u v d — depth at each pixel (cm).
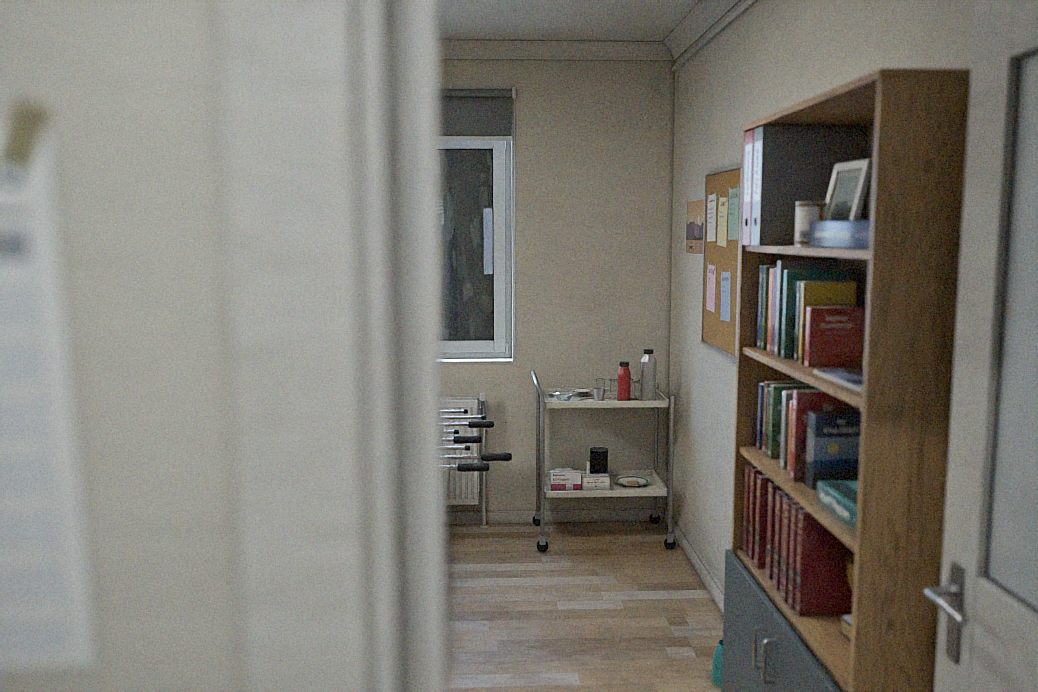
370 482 49.4
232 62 45.1
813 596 221.1
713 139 405.9
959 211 169.4
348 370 47.4
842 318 220.3
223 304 47.8
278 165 45.9
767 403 252.1
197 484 49.0
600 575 435.4
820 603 221.5
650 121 490.4
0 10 45.4
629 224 497.0
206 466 48.9
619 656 352.2
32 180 46.4
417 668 55.1
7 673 49.8
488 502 513.4
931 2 206.9
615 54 482.8
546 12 414.7
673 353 496.4
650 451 513.9
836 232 192.8
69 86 46.1
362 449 48.2
